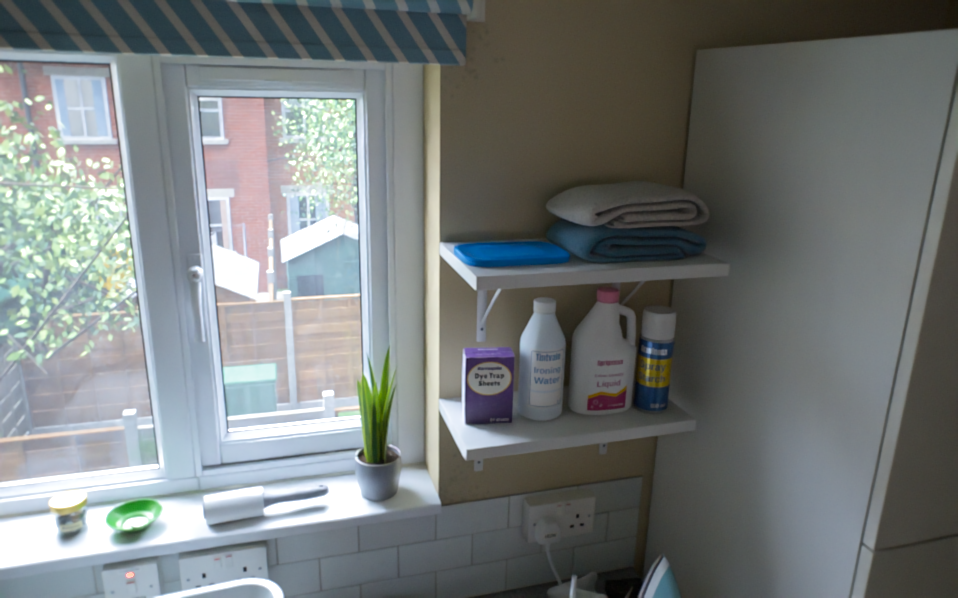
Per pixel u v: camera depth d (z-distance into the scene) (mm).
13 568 1146
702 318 1296
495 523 1427
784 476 1103
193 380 1320
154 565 1203
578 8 1189
